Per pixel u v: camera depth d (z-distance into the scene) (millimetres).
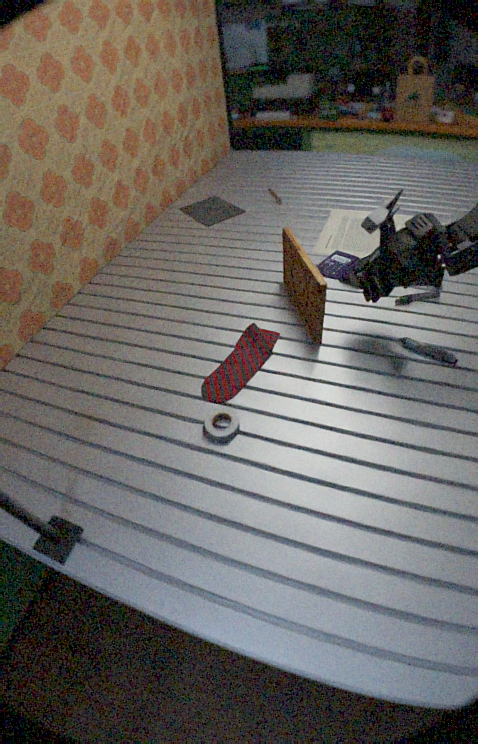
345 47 3333
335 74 2184
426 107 1858
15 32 613
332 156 1589
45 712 970
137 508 554
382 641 399
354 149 2177
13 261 787
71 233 936
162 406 689
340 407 654
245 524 521
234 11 4522
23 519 443
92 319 907
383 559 466
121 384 740
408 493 524
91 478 598
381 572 456
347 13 3076
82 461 622
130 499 565
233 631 427
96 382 752
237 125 2265
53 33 707
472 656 368
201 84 1380
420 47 4024
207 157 1565
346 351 738
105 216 1045
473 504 498
